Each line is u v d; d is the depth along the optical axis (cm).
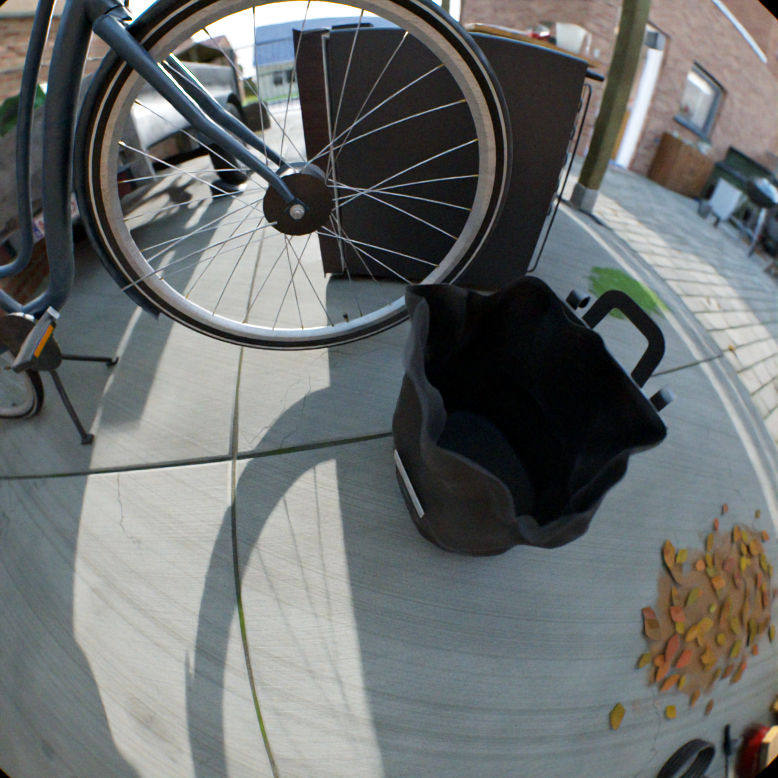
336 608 41.8
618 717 23.8
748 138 161.7
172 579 42.1
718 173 230.0
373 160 56.1
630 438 24.5
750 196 134.2
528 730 26.7
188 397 65.0
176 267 98.9
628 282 94.2
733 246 170.4
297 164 37.4
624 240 119.1
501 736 26.8
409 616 41.1
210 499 51.8
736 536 38.8
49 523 43.3
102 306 89.0
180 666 32.6
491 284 81.2
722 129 172.0
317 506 51.9
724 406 61.6
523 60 32.2
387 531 49.5
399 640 38.8
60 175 21.3
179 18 12.5
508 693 31.8
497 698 31.5
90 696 22.7
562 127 41.9
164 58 16.7
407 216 67.5
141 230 128.4
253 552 46.6
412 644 38.3
